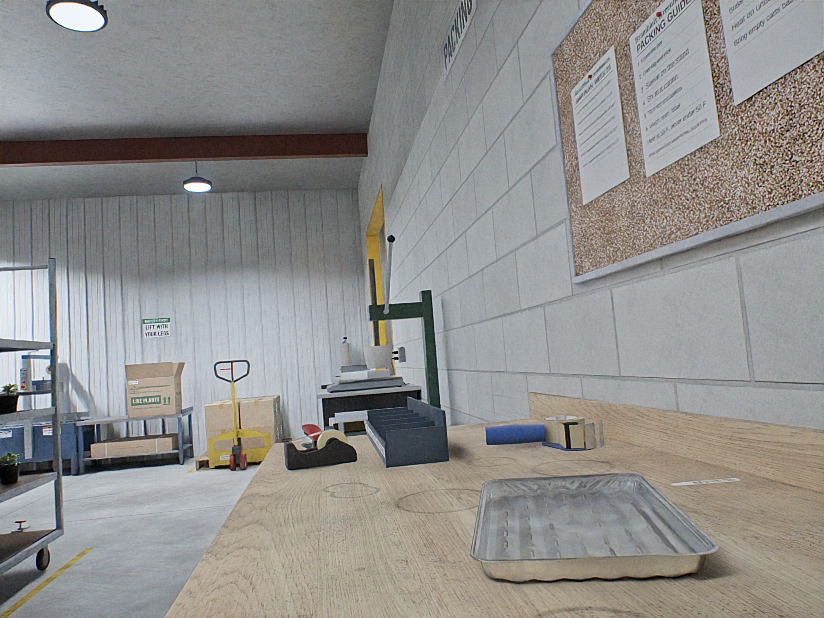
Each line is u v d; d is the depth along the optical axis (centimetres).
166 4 387.8
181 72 478.8
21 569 340.8
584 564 52.4
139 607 273.5
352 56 476.6
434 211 314.7
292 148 626.6
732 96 85.6
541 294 170.4
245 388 793.3
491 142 208.0
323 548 68.3
